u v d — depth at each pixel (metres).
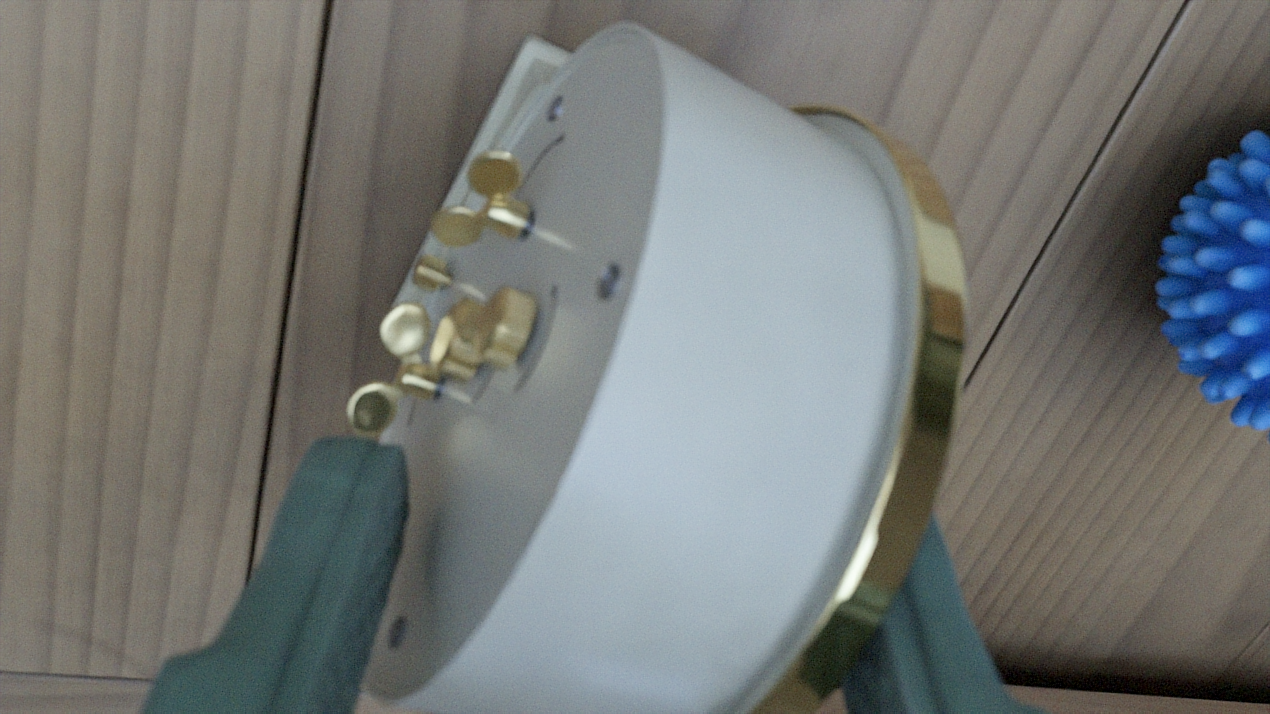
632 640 0.095
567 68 0.138
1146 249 0.206
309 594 0.093
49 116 0.153
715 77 0.108
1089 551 0.260
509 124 0.154
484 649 0.092
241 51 0.153
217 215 0.167
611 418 0.085
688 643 0.096
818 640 0.095
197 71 0.153
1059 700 0.260
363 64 0.157
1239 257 0.168
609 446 0.085
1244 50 0.184
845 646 0.096
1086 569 0.264
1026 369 0.219
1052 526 0.251
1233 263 0.169
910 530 0.095
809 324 0.095
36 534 0.197
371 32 0.154
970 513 0.243
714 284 0.090
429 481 0.128
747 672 0.101
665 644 0.096
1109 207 0.198
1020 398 0.224
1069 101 0.183
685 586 0.093
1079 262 0.205
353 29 0.154
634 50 0.114
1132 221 0.201
